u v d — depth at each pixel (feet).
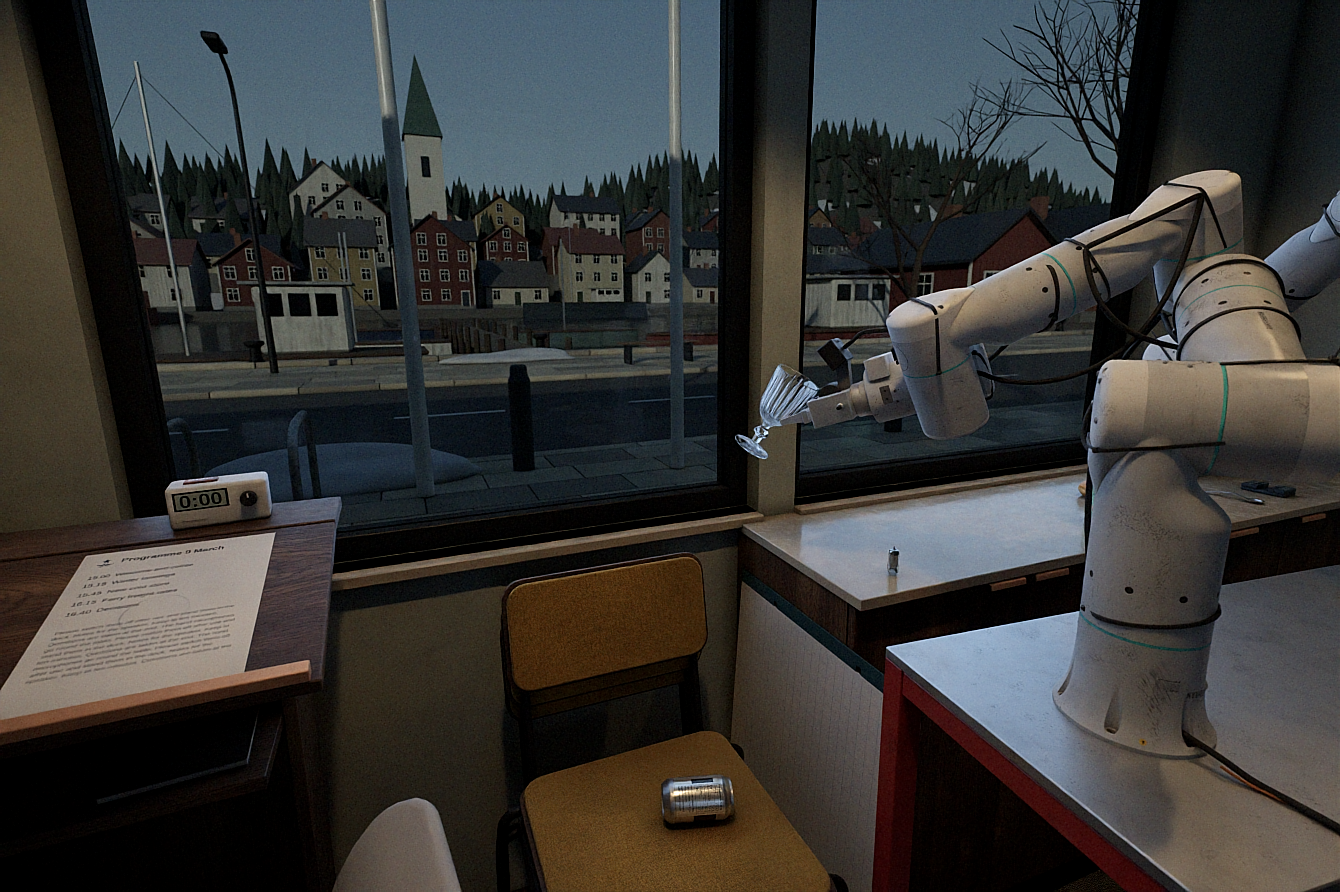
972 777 4.572
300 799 3.284
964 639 3.239
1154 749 2.428
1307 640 3.236
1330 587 3.809
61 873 3.396
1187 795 2.245
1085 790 2.263
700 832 3.539
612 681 4.277
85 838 3.404
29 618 2.539
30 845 2.493
